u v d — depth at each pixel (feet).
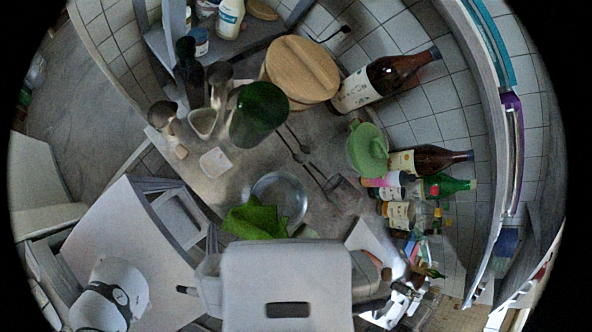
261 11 1.291
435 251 2.556
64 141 1.733
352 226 1.848
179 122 1.004
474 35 0.210
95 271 0.498
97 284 0.416
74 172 2.004
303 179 1.613
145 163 3.094
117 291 0.515
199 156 1.230
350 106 1.553
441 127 1.249
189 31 0.878
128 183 0.879
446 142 1.297
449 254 2.229
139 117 2.995
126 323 0.419
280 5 1.356
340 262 0.232
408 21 0.770
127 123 2.845
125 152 2.844
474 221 1.419
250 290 0.218
